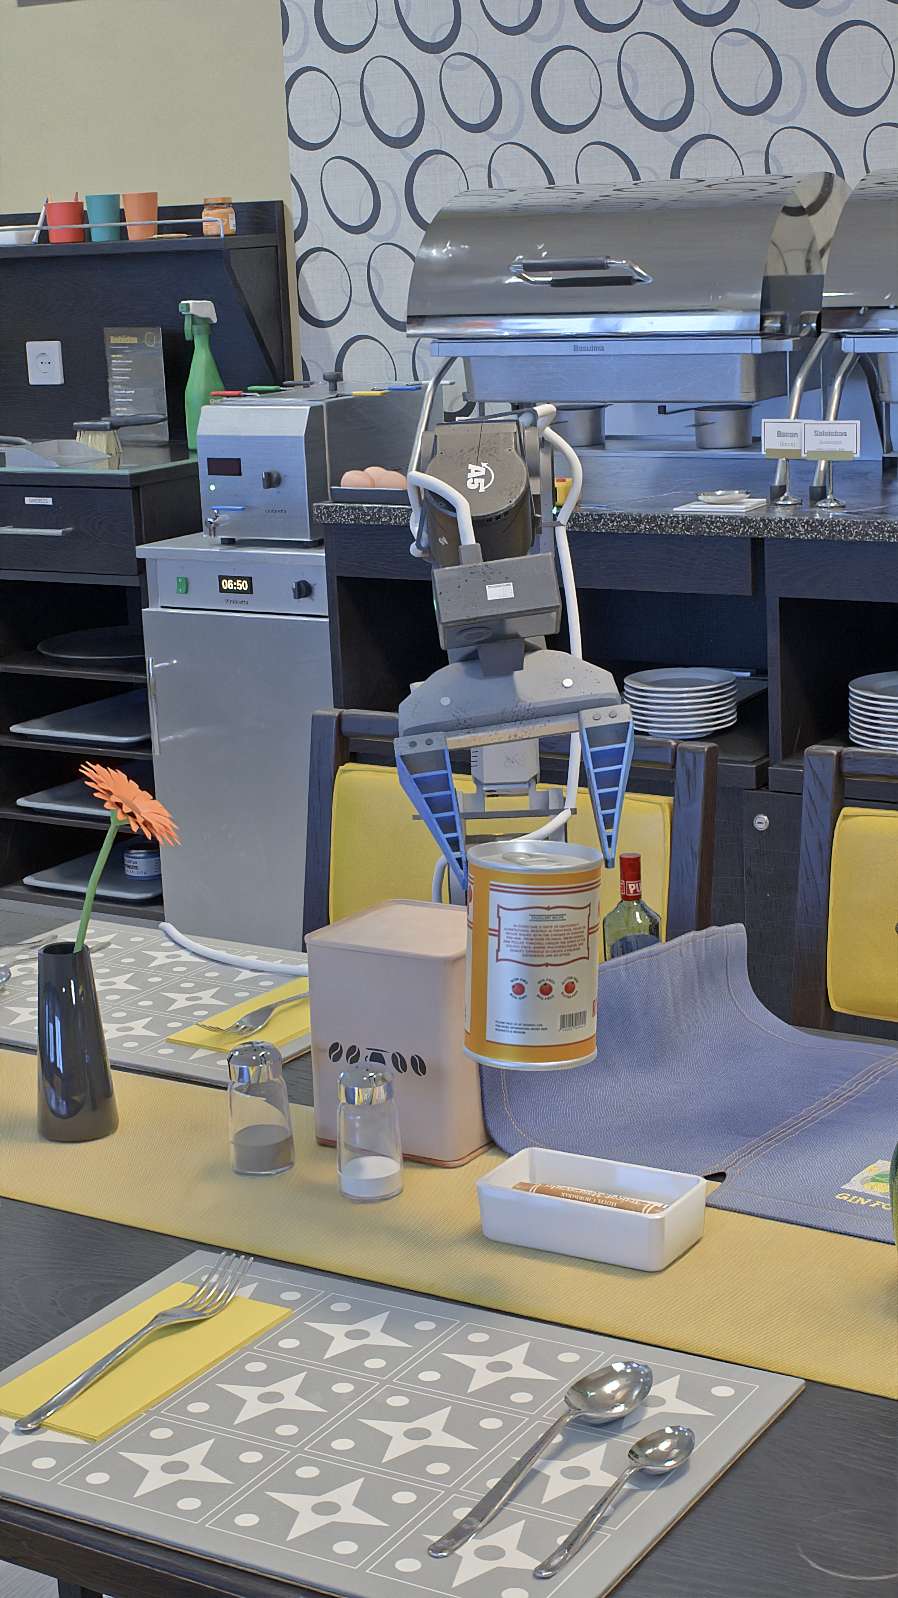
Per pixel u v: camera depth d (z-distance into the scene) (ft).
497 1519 3.734
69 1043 5.337
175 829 14.179
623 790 4.494
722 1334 4.330
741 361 12.056
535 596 4.378
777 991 11.878
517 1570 3.592
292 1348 4.329
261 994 6.300
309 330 15.185
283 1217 4.925
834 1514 3.734
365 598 12.965
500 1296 4.523
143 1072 5.815
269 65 14.924
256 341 15.294
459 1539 3.676
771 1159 5.061
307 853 8.111
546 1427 4.008
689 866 7.317
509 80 14.086
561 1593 3.527
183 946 6.746
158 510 14.365
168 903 14.330
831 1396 4.100
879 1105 5.316
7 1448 4.022
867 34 12.916
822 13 13.021
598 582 11.909
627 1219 4.576
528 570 4.390
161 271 15.566
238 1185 5.101
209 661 13.780
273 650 13.525
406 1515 3.758
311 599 13.412
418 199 14.574
